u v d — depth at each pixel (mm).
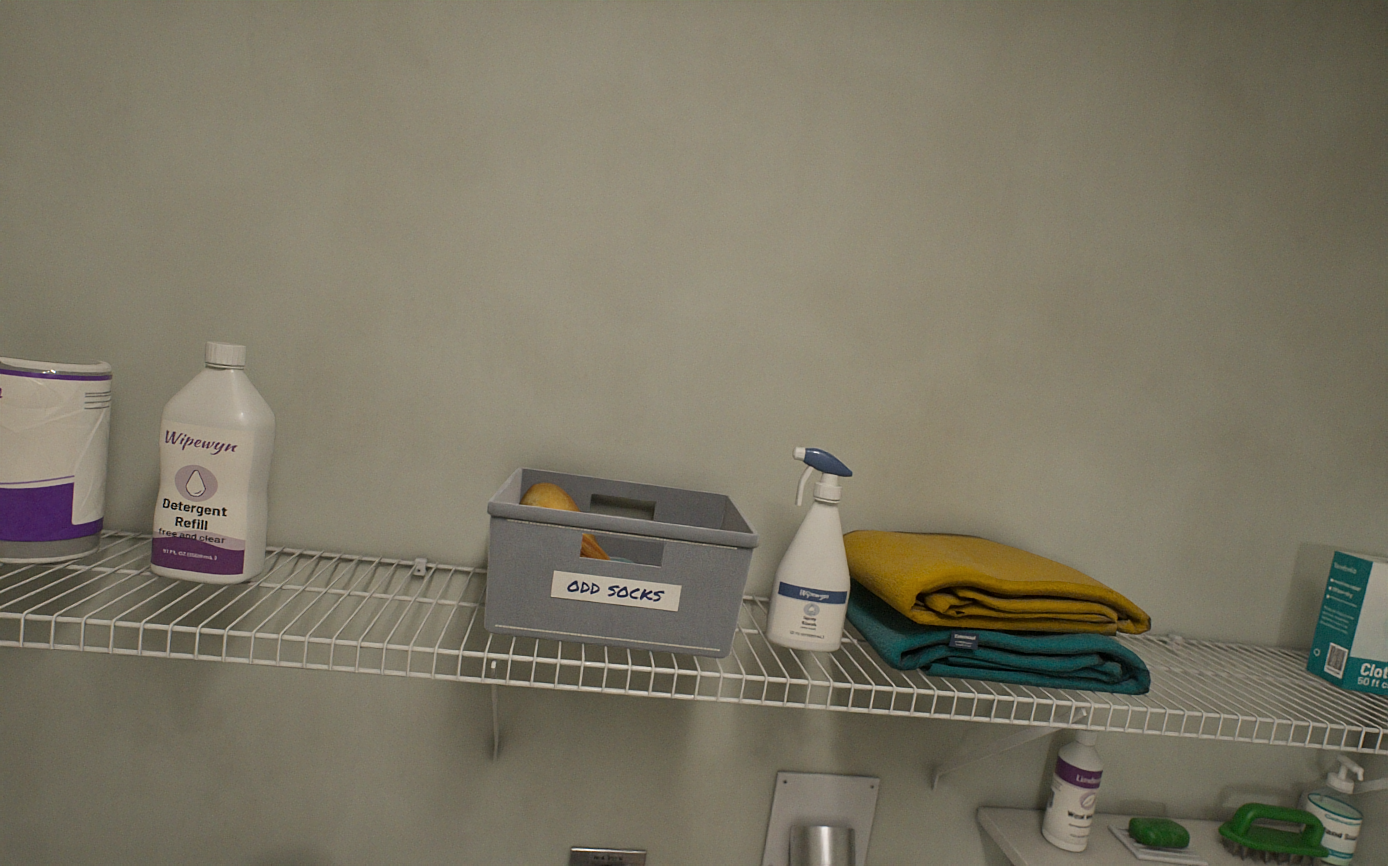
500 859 1186
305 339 1047
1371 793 1366
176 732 1092
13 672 1051
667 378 1124
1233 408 1263
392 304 1057
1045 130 1156
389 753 1139
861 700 1237
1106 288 1203
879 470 1189
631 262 1095
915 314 1165
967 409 1197
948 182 1145
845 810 1250
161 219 1003
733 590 886
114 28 968
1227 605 1311
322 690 1113
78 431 881
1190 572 1292
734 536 872
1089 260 1193
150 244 1005
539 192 1065
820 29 1090
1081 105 1159
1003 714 1277
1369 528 1331
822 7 1086
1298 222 1235
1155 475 1259
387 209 1040
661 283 1105
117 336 1014
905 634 950
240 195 1013
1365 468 1314
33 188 979
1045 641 957
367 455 1079
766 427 1155
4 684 1051
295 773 1123
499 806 1174
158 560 886
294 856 1139
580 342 1100
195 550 883
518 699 1156
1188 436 1258
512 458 1108
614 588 873
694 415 1137
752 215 1111
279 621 1091
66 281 997
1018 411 1209
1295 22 1190
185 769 1100
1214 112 1190
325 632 1103
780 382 1149
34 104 967
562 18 1040
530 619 872
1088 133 1166
